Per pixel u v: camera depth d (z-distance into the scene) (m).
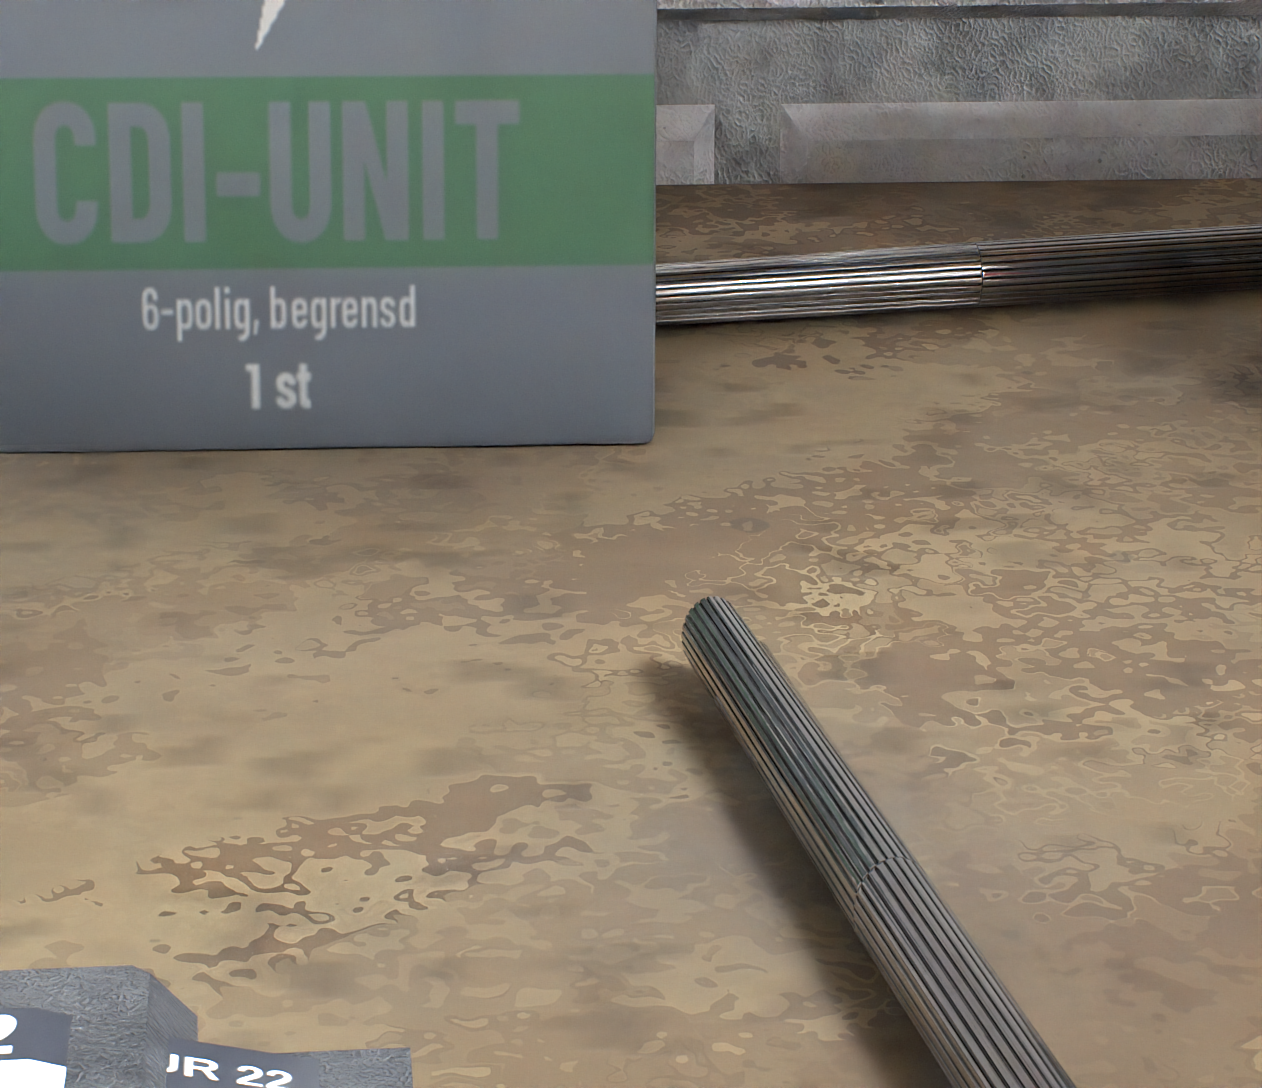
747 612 0.380
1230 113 0.580
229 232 0.424
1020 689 0.359
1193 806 0.332
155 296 0.425
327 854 0.321
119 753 0.343
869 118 0.577
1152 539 0.402
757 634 0.374
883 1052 0.286
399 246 0.426
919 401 0.451
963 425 0.442
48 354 0.426
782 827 0.327
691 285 0.479
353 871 0.318
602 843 0.324
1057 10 0.574
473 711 0.353
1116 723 0.351
